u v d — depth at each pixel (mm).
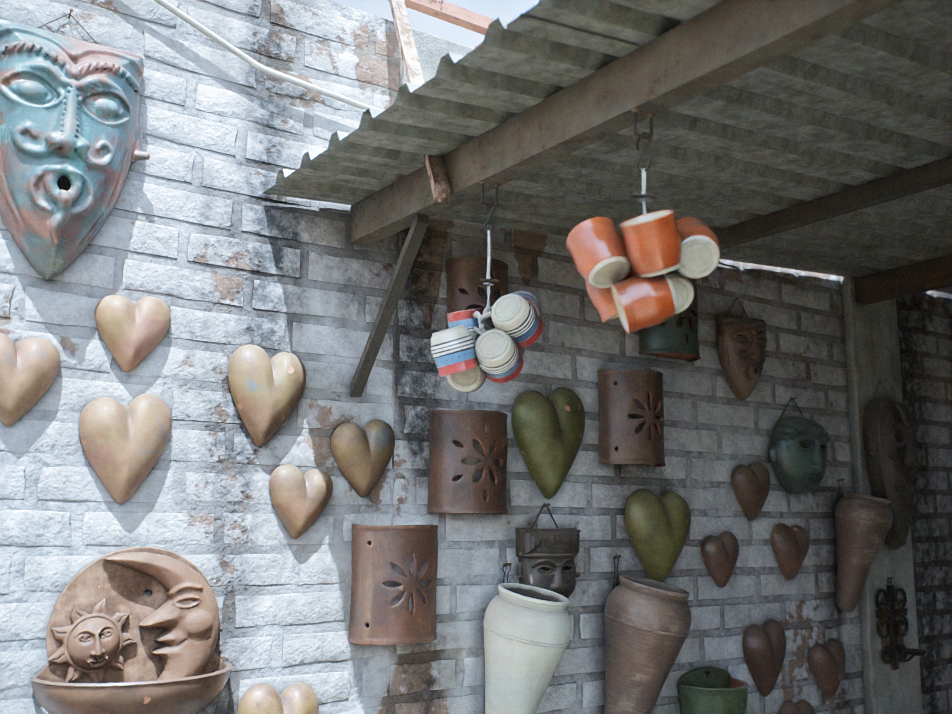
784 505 3229
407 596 2262
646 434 2772
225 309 2212
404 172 2167
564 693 2608
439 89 1681
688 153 2165
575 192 2381
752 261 3253
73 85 1946
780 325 3343
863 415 3495
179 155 2195
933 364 3863
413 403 2463
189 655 1999
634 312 1452
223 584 2122
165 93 2195
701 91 1479
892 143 2129
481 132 1921
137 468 2002
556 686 2596
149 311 2067
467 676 2443
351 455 2292
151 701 1846
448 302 2552
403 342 2468
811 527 3293
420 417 2467
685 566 2930
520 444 2615
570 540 2615
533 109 1784
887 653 3374
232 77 2295
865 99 1841
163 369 2110
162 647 2002
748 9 1357
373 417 2388
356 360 2387
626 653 2563
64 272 2019
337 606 2267
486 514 2542
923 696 3528
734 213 2683
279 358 2235
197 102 2238
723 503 3062
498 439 2481
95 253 2063
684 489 2972
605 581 2742
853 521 3236
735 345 3110
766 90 1772
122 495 1995
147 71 2178
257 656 2144
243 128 2297
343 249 2407
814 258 3252
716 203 2532
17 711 1863
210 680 1939
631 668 2559
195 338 2160
